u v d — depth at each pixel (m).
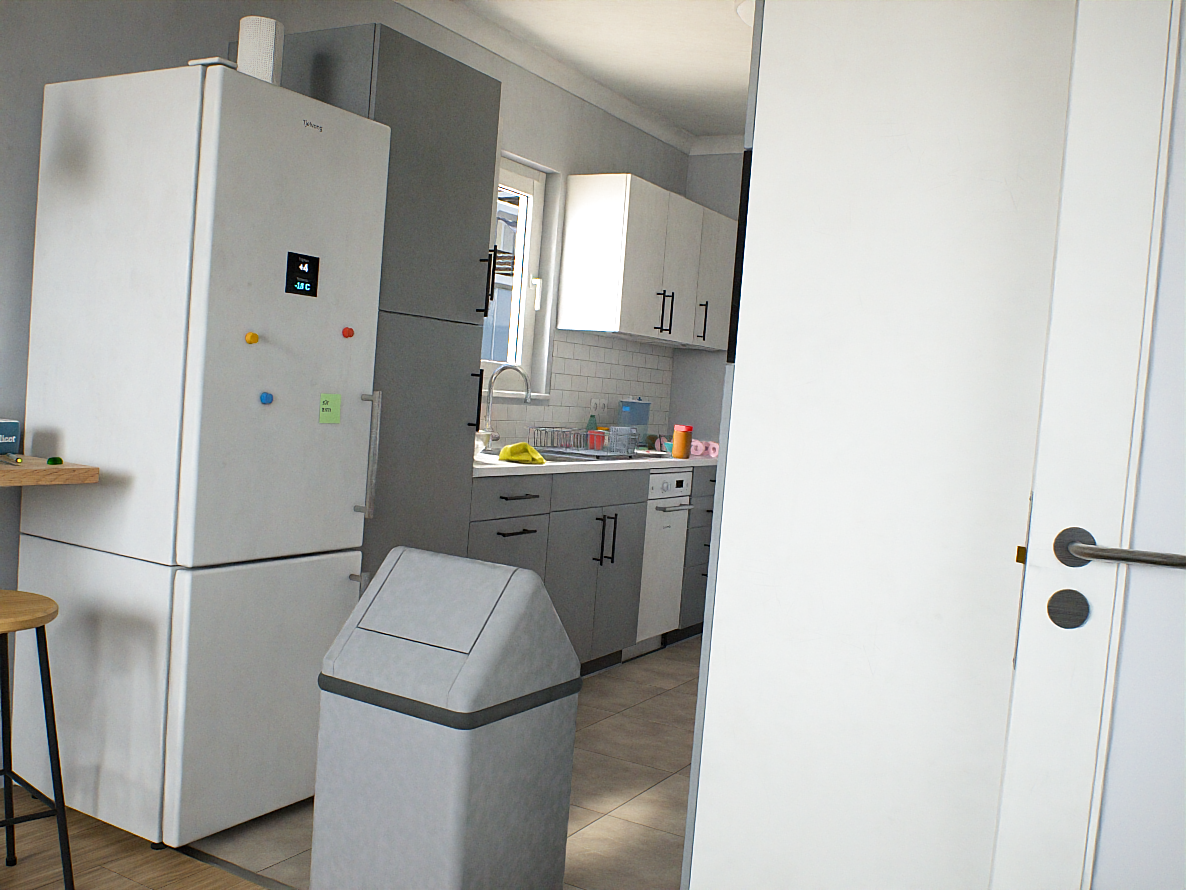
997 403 1.856
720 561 2.108
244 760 2.745
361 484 3.027
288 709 2.863
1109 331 1.399
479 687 1.884
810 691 2.022
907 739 1.935
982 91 1.862
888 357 1.946
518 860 2.034
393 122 3.158
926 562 1.917
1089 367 1.407
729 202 6.064
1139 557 1.342
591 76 5.061
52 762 2.263
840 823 1.996
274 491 2.750
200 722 2.611
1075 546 1.377
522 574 1.999
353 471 2.995
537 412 5.074
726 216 6.073
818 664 2.014
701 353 6.155
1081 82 1.398
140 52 3.103
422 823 1.910
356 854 1.993
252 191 2.596
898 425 1.939
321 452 2.881
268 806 2.832
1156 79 1.374
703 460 5.213
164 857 2.622
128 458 2.643
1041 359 1.821
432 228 3.356
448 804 1.880
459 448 3.582
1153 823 1.418
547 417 5.152
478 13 4.299
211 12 3.300
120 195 2.651
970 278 1.876
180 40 3.215
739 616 2.090
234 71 2.516
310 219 2.767
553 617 2.056
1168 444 1.400
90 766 2.728
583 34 4.464
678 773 3.516
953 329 1.891
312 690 2.935
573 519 4.257
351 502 2.999
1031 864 1.444
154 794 2.611
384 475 3.274
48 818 2.781
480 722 1.882
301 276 2.758
